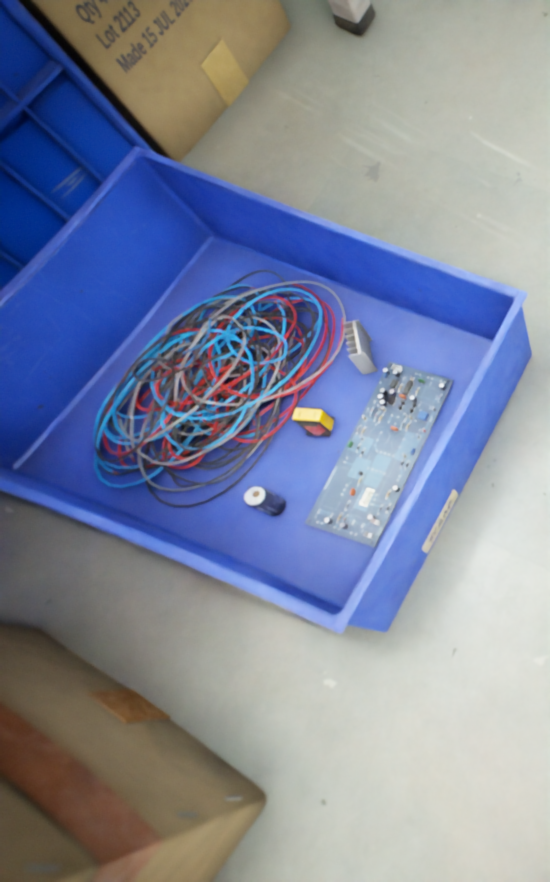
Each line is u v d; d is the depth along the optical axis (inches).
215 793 20.35
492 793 21.30
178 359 27.23
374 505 25.07
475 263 29.46
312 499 25.55
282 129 33.27
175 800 19.05
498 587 23.71
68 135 27.71
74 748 18.85
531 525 24.50
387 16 35.49
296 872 21.12
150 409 26.57
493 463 25.63
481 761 21.65
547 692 22.22
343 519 24.87
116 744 20.04
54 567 25.59
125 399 27.37
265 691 23.15
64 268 25.89
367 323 28.52
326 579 24.27
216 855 20.52
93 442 27.30
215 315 27.52
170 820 17.96
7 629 23.58
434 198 31.05
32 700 19.92
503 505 24.91
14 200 26.94
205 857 19.90
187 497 26.05
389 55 34.54
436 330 28.10
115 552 25.60
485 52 34.10
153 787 19.09
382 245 24.49
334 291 29.30
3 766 16.56
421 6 35.55
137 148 26.95
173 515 25.80
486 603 23.53
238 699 23.14
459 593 23.76
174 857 18.35
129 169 26.77
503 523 24.63
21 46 25.76
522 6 34.96
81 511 21.34
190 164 32.78
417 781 21.63
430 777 21.63
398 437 26.11
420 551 23.43
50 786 16.68
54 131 27.29
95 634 24.49
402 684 22.76
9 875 14.02
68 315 26.59
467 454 24.21
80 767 17.88
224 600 24.50
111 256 27.21
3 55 25.43
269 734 22.62
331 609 21.41
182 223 29.39
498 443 25.94
